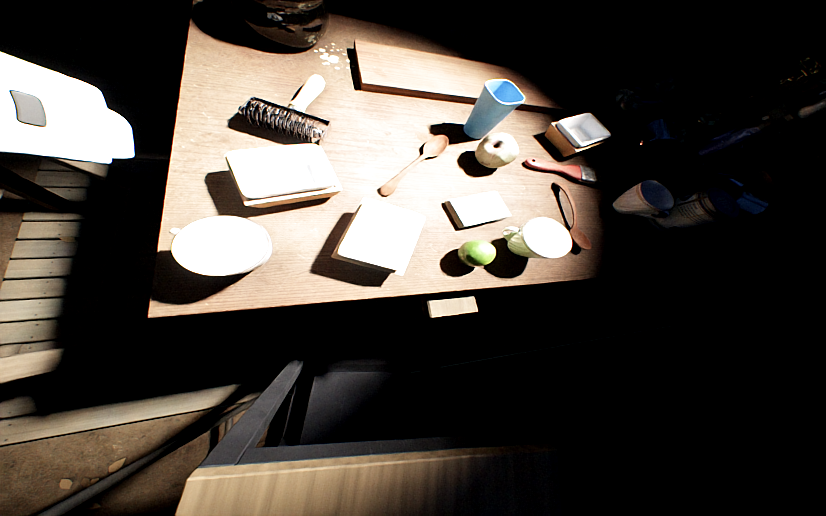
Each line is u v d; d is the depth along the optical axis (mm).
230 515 214
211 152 338
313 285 318
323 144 387
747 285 1795
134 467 518
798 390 1586
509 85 401
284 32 386
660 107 706
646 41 1673
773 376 1568
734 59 1881
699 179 637
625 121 634
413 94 461
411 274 356
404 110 452
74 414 749
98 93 156
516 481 280
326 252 335
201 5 410
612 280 1477
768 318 1738
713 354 1496
